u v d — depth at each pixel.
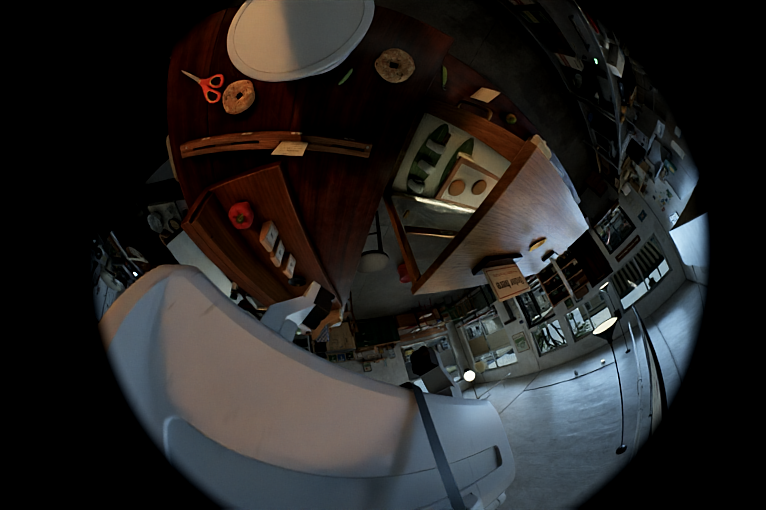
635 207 1.309
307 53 0.105
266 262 0.622
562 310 3.168
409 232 0.569
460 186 0.474
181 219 0.400
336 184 0.504
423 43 0.209
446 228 2.628
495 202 0.245
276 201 0.434
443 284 0.471
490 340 5.327
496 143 0.232
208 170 0.275
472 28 0.496
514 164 0.204
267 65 0.094
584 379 1.496
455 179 0.459
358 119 0.360
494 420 0.074
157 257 0.599
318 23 0.069
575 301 2.862
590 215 2.505
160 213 0.289
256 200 0.402
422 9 0.373
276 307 0.055
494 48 0.639
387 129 0.404
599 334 0.638
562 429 0.833
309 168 0.430
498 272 0.426
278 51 0.084
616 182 1.342
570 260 3.070
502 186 0.229
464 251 0.348
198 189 0.292
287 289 0.834
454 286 0.515
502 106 0.478
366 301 4.159
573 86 0.640
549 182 0.230
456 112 0.304
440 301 5.988
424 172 0.663
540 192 0.248
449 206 0.816
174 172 0.257
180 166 0.198
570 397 1.367
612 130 0.678
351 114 0.343
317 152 0.400
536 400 2.046
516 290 0.406
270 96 0.226
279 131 0.305
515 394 2.883
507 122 0.518
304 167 0.421
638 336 0.886
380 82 0.289
